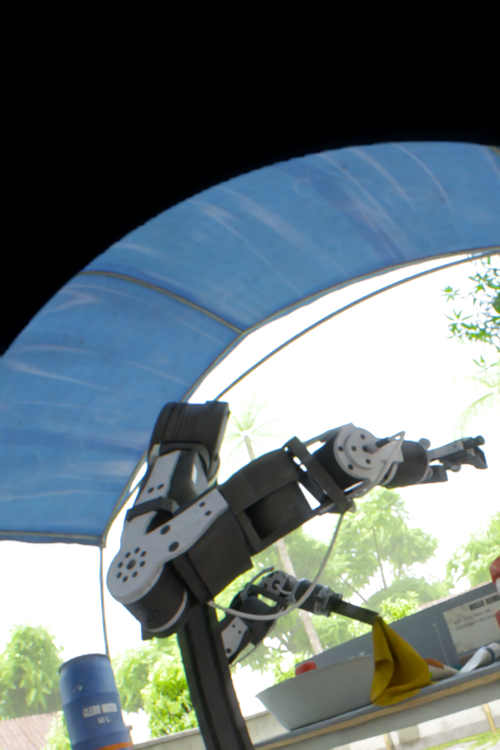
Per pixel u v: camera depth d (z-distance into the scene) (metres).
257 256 0.711
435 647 1.081
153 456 0.274
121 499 1.821
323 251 0.824
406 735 5.073
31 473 0.915
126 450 1.549
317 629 16.142
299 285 1.079
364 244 0.822
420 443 0.377
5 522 0.953
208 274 0.708
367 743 5.282
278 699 0.776
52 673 8.526
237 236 0.480
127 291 0.460
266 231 0.525
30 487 0.989
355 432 0.301
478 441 0.344
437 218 0.648
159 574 0.236
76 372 0.676
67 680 1.199
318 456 0.315
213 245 0.472
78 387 0.785
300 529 17.362
